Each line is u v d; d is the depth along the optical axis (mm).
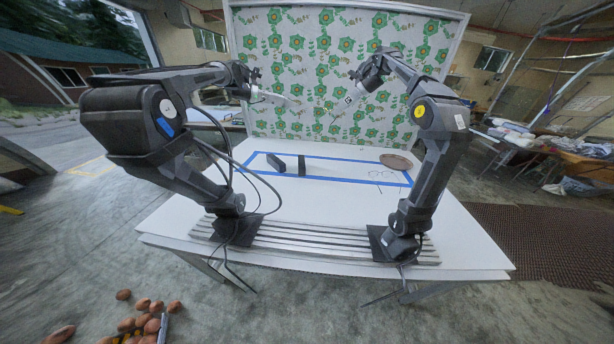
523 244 1185
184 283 887
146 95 129
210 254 399
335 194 644
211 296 845
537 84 3847
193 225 471
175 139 166
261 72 877
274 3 645
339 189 675
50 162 1959
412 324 761
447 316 783
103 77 129
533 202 1733
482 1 2339
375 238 433
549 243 1187
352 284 960
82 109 123
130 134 136
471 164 2633
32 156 1557
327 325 764
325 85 895
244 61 844
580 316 758
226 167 781
